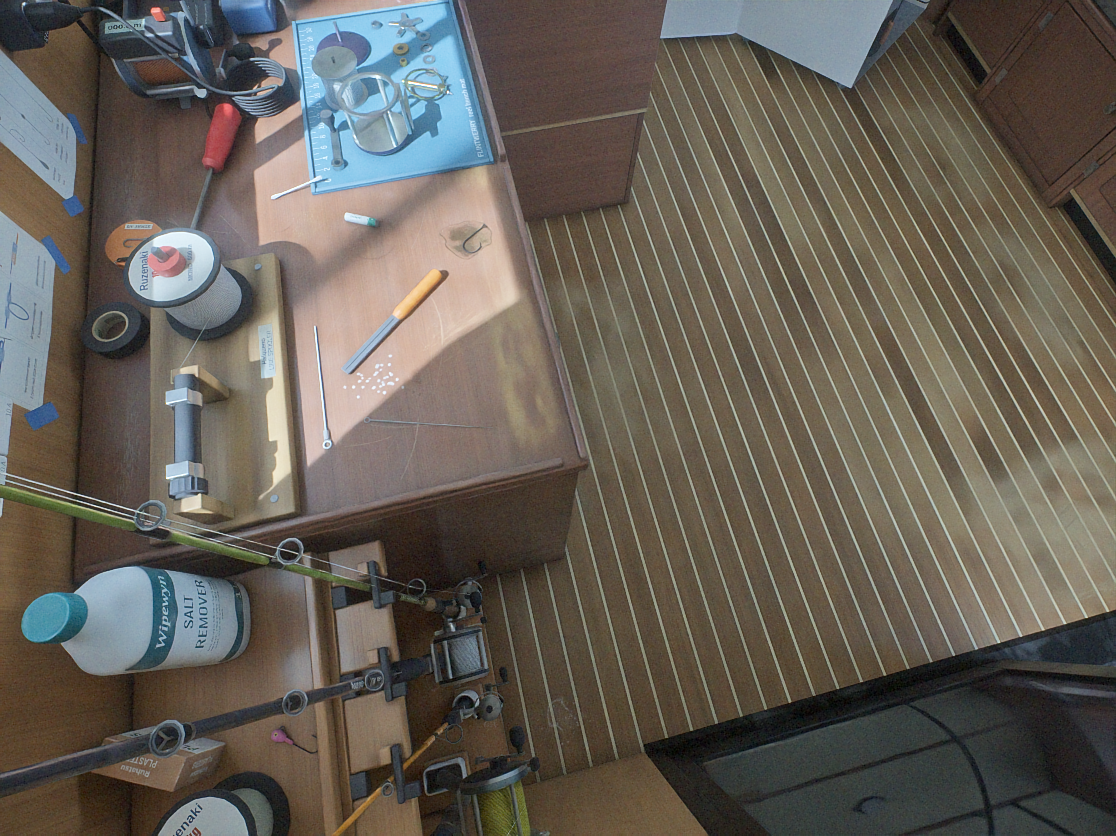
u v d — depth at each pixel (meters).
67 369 0.652
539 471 0.628
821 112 2.025
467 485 0.617
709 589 1.443
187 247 0.616
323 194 0.767
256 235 0.742
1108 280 1.794
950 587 1.455
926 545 1.492
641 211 1.858
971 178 1.931
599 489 1.529
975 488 1.549
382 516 0.637
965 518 1.519
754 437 1.589
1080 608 1.443
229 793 0.542
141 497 0.619
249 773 0.608
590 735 1.324
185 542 0.320
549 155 1.600
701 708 1.348
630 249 1.804
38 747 0.515
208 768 0.595
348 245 0.739
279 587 0.679
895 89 2.071
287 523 0.598
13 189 0.632
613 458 1.561
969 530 1.508
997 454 1.584
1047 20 1.764
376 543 0.699
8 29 0.649
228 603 0.622
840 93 2.059
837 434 1.597
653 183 1.899
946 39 2.168
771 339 1.699
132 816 0.597
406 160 0.786
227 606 0.618
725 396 1.632
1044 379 1.668
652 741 1.322
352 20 0.882
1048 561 1.483
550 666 1.374
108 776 0.545
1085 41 1.679
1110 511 1.533
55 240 0.679
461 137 0.803
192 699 0.636
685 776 1.080
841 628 1.416
